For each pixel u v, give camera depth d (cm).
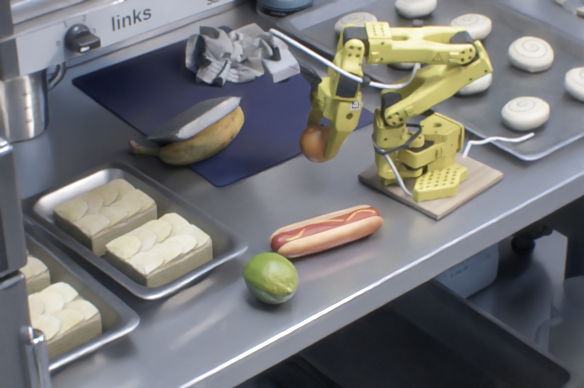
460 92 201.7
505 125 195.2
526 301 272.4
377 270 168.4
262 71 207.5
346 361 250.2
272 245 168.7
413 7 221.3
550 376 236.9
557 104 201.2
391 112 172.3
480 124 196.5
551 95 203.4
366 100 202.2
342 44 171.9
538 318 268.1
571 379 231.9
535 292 274.8
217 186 183.1
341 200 180.8
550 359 236.1
